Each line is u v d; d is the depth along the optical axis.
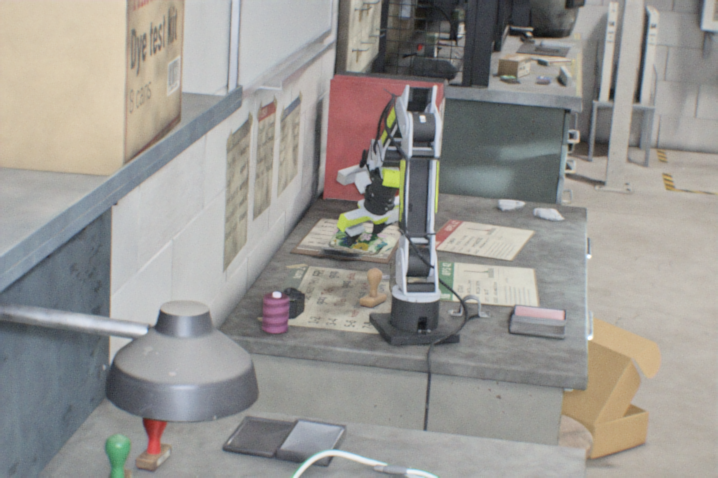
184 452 1.889
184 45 2.380
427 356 2.690
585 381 2.660
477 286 3.134
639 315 5.477
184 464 1.854
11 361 1.662
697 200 7.354
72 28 1.417
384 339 2.777
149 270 2.306
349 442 1.954
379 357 2.708
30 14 1.417
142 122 1.525
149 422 1.820
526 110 4.685
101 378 2.020
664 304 5.629
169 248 2.417
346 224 3.059
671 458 4.201
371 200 3.070
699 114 8.476
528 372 2.671
